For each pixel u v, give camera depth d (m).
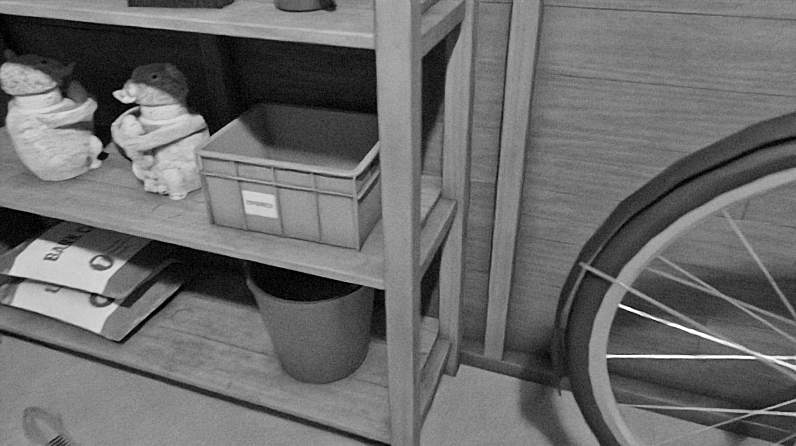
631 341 1.325
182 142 1.110
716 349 1.260
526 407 1.368
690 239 1.153
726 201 0.641
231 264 1.654
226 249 1.021
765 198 1.065
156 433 1.325
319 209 0.981
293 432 1.321
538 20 1.001
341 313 1.137
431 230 1.087
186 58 1.342
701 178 0.637
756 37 0.942
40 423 1.355
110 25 1.367
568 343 0.814
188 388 1.433
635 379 1.376
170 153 1.109
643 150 1.095
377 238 1.035
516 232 1.250
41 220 1.774
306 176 0.953
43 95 1.151
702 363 1.291
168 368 1.303
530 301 1.363
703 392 1.329
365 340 1.265
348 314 1.152
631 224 0.693
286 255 0.997
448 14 0.890
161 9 0.853
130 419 1.359
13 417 1.371
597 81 1.059
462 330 1.483
